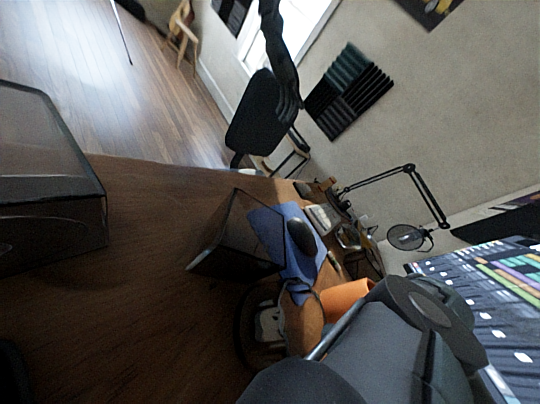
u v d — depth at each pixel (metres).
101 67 1.079
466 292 0.347
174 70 1.898
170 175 0.185
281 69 0.364
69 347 0.080
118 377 0.085
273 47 0.340
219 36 2.067
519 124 0.818
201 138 1.474
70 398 0.073
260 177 0.364
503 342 0.242
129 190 0.143
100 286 0.098
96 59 1.087
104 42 1.253
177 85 1.733
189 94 1.820
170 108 1.389
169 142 1.139
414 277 0.054
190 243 0.155
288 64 0.355
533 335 0.231
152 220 0.143
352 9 1.170
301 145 1.208
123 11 1.814
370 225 1.316
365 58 1.142
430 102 0.999
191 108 1.665
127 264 0.114
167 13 2.280
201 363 0.112
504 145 0.856
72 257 0.097
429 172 1.051
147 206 0.147
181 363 0.105
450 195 1.008
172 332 0.110
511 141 0.840
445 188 1.017
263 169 1.496
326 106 1.354
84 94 0.874
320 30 1.309
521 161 0.831
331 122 1.355
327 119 1.381
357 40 1.180
